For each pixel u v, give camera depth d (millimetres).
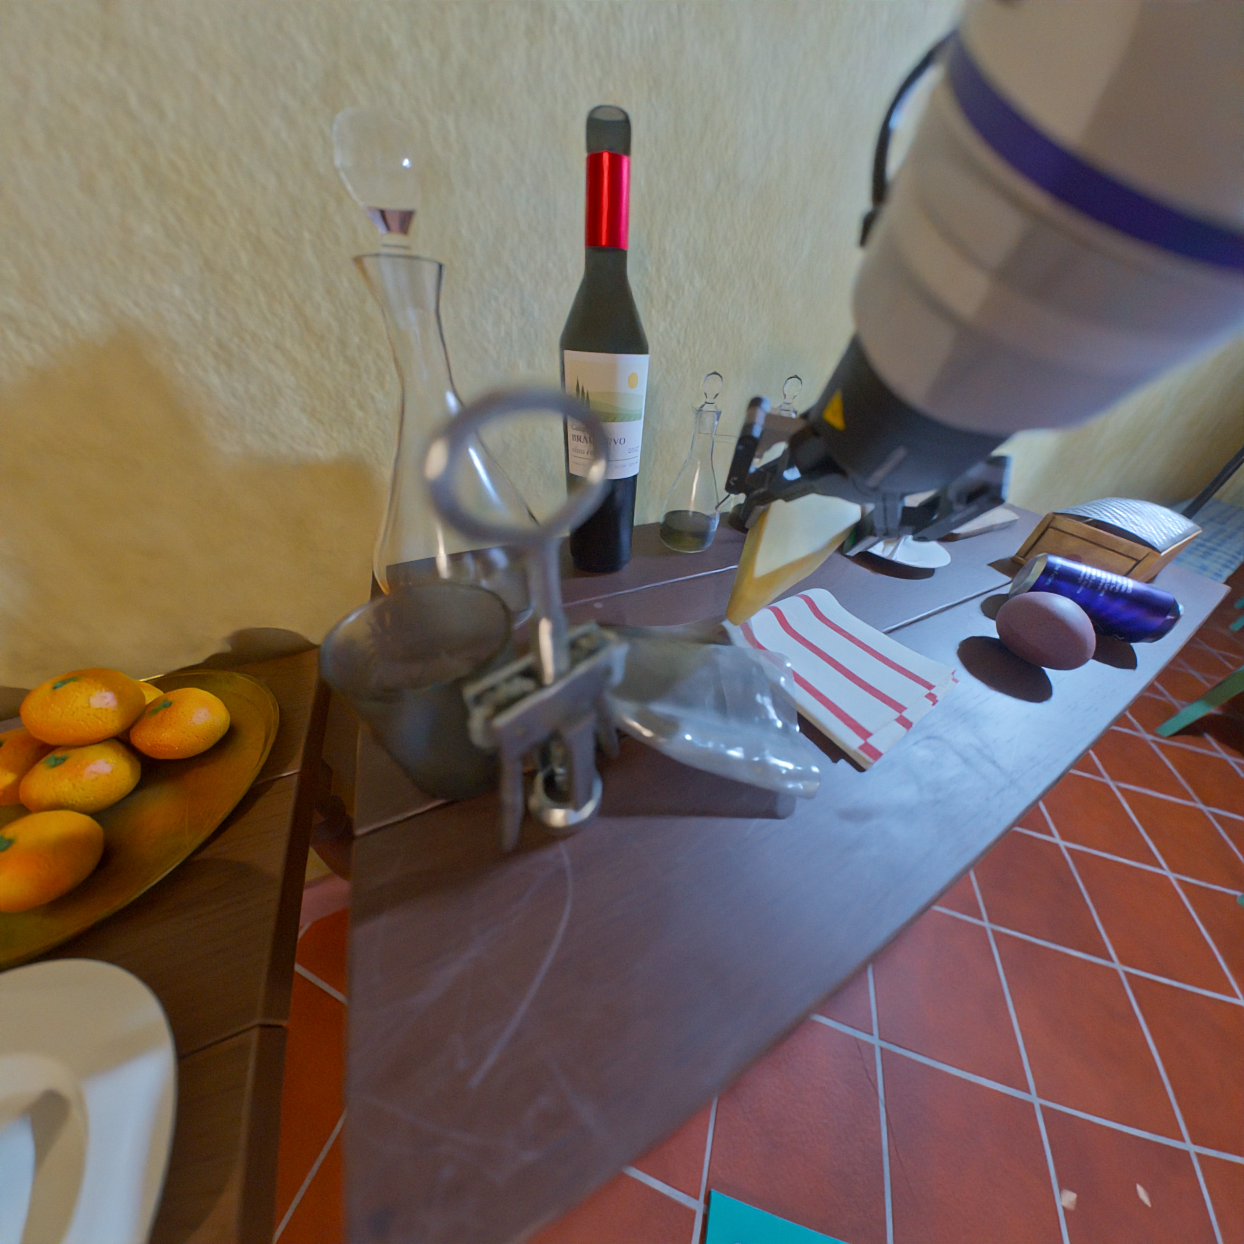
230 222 225
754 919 167
